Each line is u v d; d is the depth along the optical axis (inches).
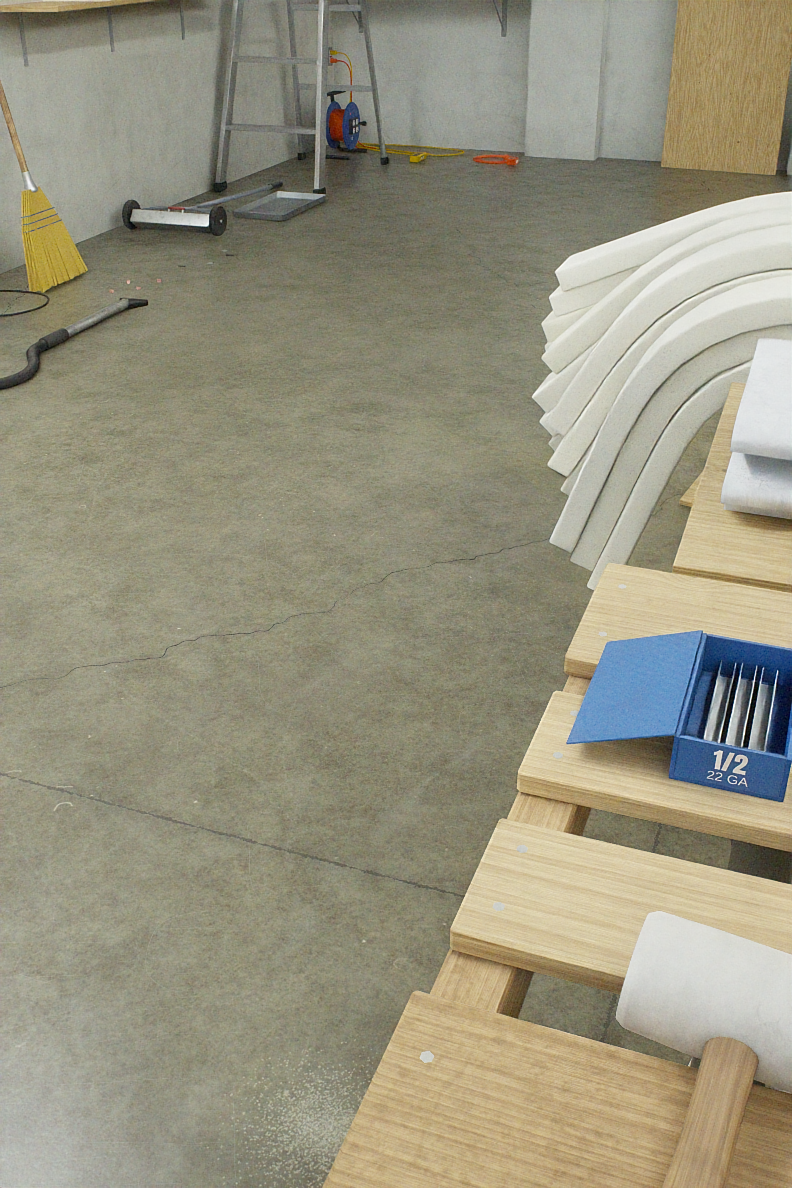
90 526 100.45
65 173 184.52
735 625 31.85
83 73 184.02
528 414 122.76
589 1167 17.90
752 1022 18.59
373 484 107.64
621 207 212.89
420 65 263.74
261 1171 48.23
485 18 254.04
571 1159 18.02
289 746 73.60
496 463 111.70
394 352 140.52
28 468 111.24
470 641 84.23
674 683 27.42
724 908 22.69
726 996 18.79
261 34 235.86
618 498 69.96
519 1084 19.24
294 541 97.84
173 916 60.96
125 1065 52.84
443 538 98.22
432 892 62.47
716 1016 18.78
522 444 115.73
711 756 25.49
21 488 107.30
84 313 155.64
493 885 23.30
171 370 135.33
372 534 98.90
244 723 75.72
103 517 101.95
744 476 46.24
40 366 137.01
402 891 62.54
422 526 100.17
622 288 75.20
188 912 61.21
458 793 69.59
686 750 25.64
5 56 166.29
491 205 214.14
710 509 47.41
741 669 28.87
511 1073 19.43
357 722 75.79
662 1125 18.53
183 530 99.70
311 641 84.30
